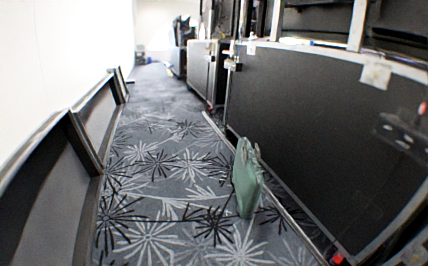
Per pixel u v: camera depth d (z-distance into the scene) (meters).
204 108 2.258
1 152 0.387
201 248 0.744
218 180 1.189
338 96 0.595
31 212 0.446
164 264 0.655
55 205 0.607
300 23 0.909
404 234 0.558
